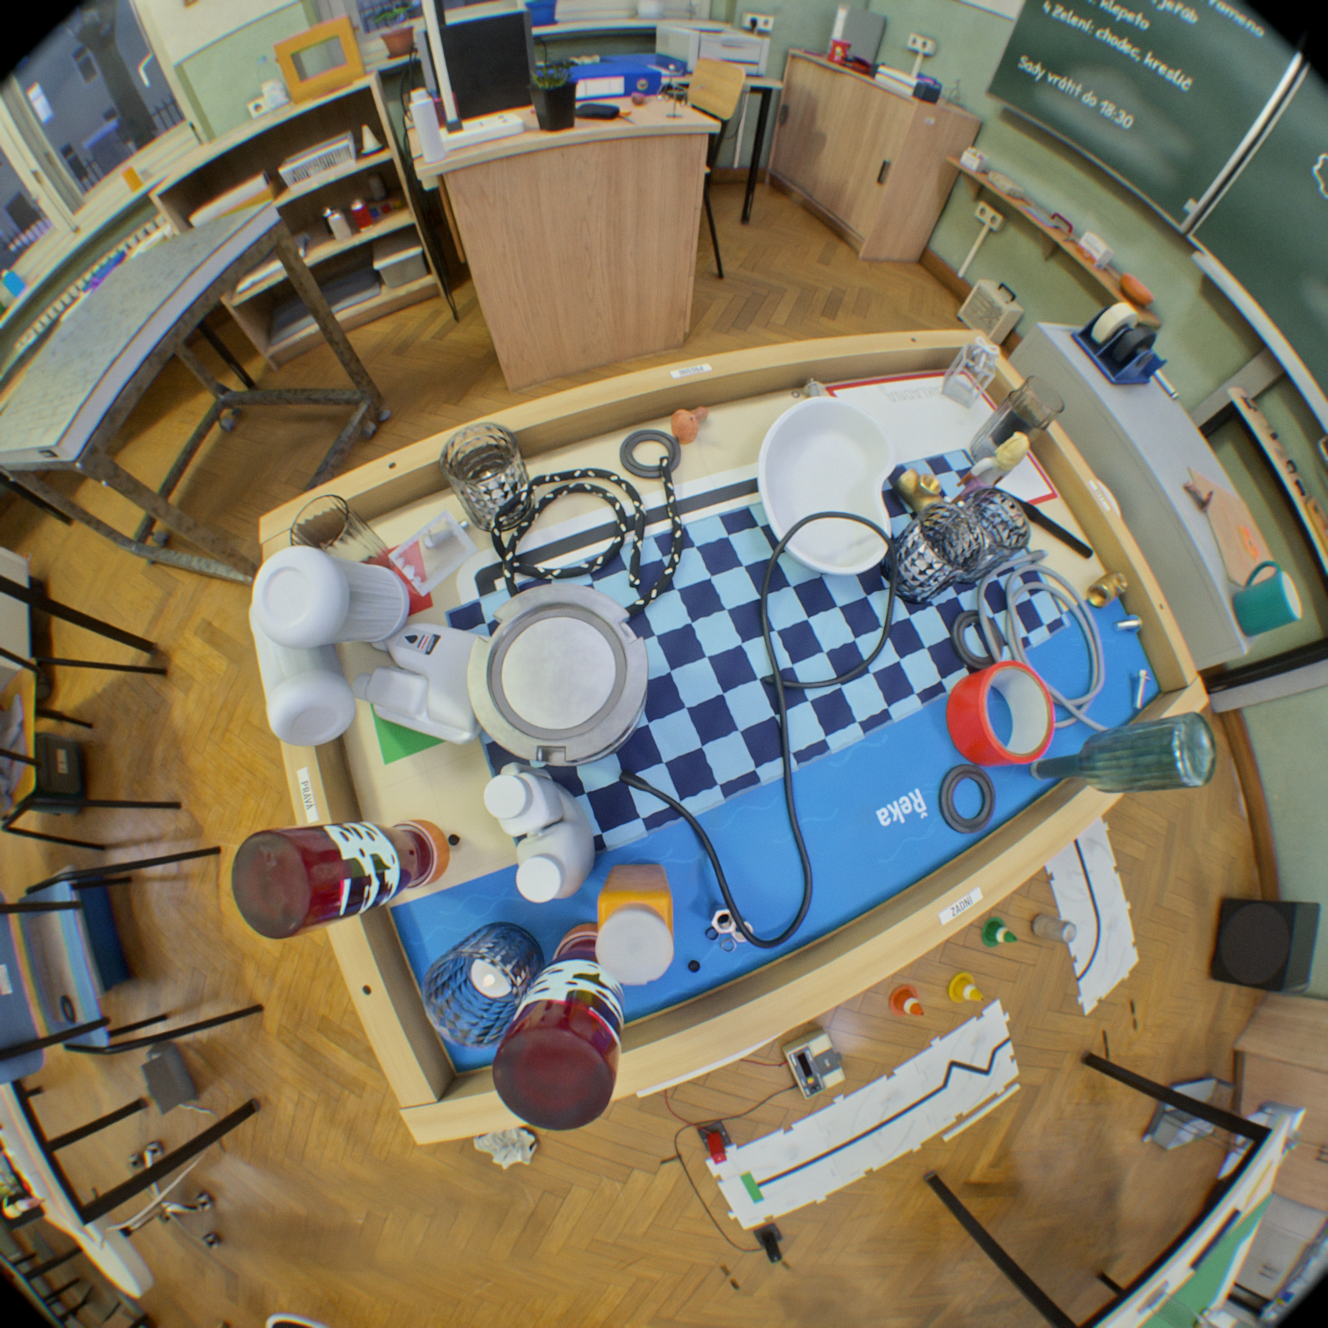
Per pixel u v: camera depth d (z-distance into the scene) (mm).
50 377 425
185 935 869
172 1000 806
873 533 445
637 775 398
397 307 1457
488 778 396
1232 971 817
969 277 1549
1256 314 514
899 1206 771
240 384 1372
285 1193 675
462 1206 744
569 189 790
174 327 508
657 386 464
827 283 1597
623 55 959
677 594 446
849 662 437
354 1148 763
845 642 442
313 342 1396
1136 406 516
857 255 1697
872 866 388
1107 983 935
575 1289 677
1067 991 938
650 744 409
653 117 698
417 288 1395
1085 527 501
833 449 501
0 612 761
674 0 877
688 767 405
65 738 911
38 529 1184
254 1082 779
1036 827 361
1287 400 578
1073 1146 786
